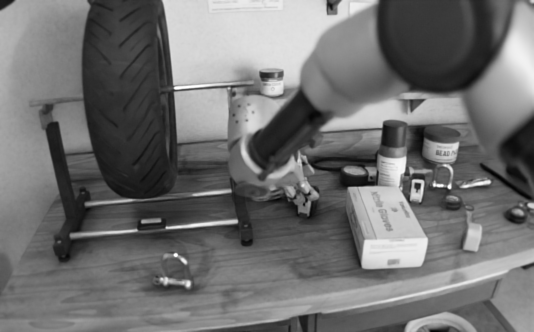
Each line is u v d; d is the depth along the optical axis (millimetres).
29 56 967
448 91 258
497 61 222
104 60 555
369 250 697
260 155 526
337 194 991
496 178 1041
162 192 721
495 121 232
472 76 238
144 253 778
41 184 1113
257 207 943
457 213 879
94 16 576
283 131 470
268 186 570
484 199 933
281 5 1032
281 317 659
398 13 268
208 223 816
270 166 516
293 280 695
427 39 254
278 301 646
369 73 323
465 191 978
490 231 799
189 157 1134
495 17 213
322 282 686
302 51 1093
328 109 392
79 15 954
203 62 1061
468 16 226
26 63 973
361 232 716
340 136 1186
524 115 215
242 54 1070
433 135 1122
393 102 1199
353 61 328
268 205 950
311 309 663
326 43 356
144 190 678
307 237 820
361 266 717
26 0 907
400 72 285
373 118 1209
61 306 625
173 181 740
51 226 871
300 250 778
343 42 334
